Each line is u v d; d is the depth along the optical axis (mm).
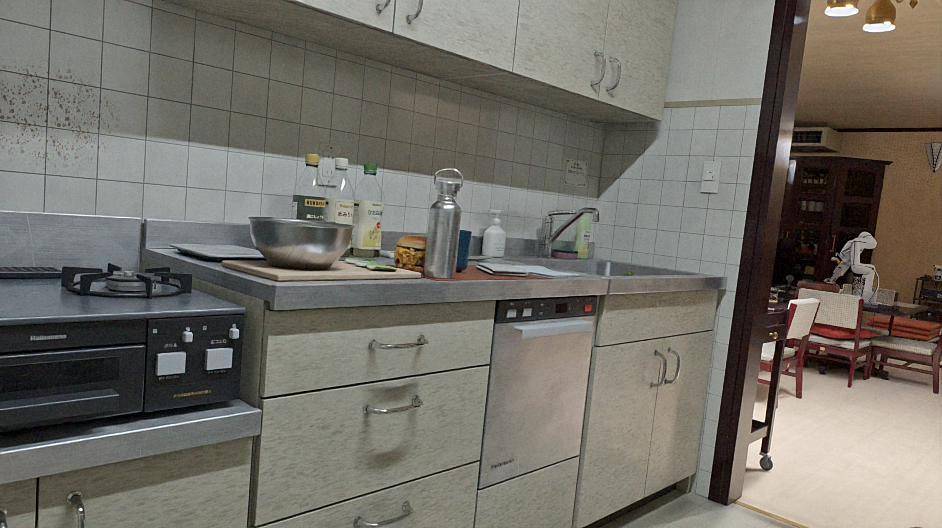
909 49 4660
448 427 1541
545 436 1823
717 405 2541
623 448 2142
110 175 1513
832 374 5208
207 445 1123
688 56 2618
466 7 1796
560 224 2743
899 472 3075
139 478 1049
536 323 1725
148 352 1055
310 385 1254
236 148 1715
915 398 4645
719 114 2532
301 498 1274
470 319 1545
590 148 2821
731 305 2503
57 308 1003
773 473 2904
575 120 2720
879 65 5145
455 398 1544
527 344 1710
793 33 2349
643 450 2241
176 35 1573
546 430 1822
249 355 1217
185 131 1618
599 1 2214
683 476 2497
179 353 1082
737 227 2486
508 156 2460
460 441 1577
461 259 1674
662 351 2243
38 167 1411
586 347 1908
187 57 1598
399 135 2086
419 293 1393
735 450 2492
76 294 1131
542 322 1743
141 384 1050
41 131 1406
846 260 5366
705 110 2571
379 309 1348
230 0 1480
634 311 2078
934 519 2573
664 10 2508
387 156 2064
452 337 1510
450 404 1535
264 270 1250
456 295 1472
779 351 2880
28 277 1240
